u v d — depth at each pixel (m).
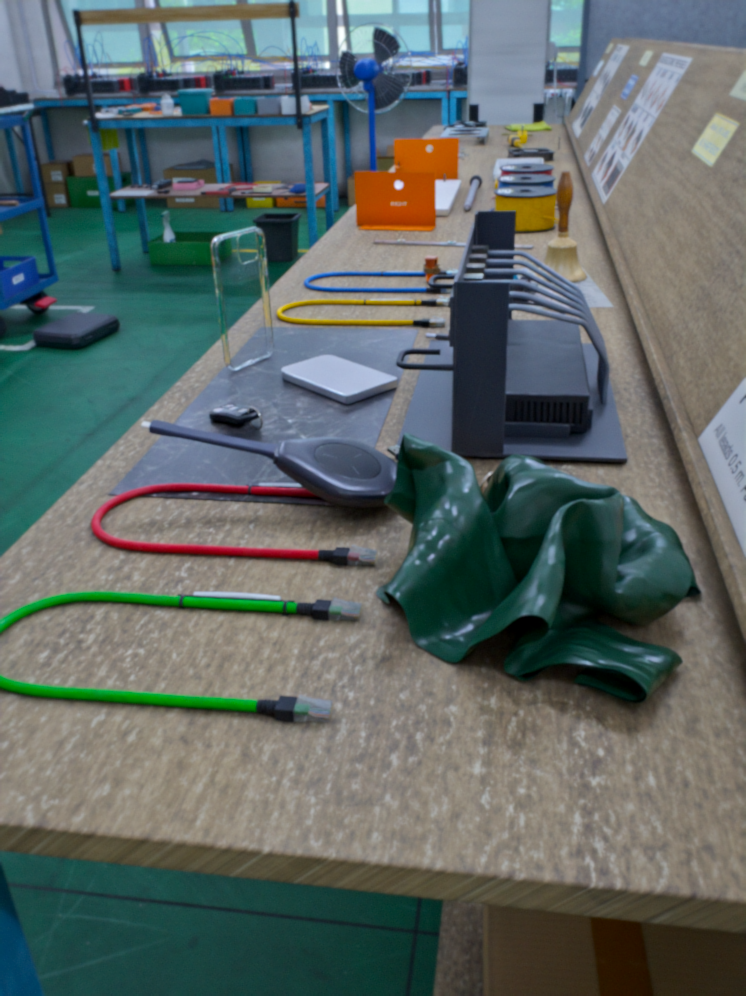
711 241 1.021
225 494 0.768
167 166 7.149
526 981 0.827
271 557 0.672
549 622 0.494
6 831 0.455
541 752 0.486
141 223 5.331
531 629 0.524
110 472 0.817
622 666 0.510
